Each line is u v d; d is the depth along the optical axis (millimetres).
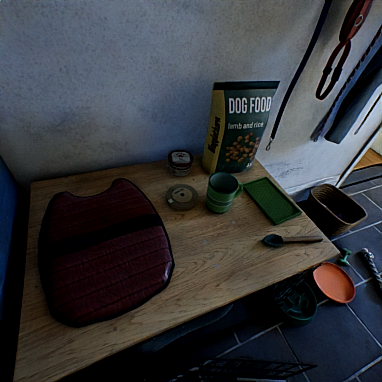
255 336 1078
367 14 794
